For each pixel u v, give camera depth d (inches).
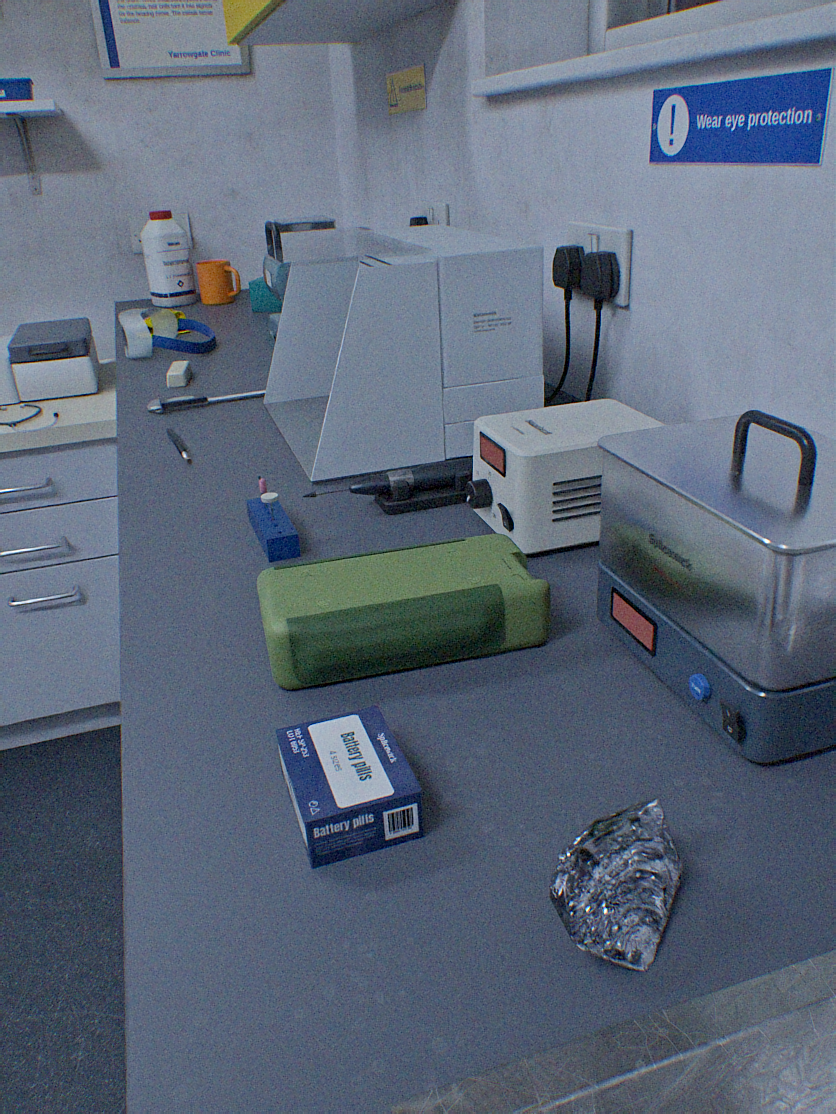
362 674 22.88
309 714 21.81
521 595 23.15
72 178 81.24
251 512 32.20
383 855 17.37
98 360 87.81
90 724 81.29
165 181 83.68
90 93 79.05
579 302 44.73
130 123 80.92
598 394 44.52
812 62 27.44
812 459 19.03
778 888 16.10
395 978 14.80
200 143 83.31
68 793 73.67
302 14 55.89
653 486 20.70
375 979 14.81
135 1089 13.28
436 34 56.82
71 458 69.02
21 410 71.65
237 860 17.45
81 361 73.40
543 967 14.84
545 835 17.63
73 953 58.79
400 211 70.84
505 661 23.54
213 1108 12.95
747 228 31.66
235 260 88.39
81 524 71.32
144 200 83.77
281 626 21.99
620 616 23.39
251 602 27.37
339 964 15.11
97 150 80.96
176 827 18.40
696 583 19.67
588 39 51.54
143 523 33.73
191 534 32.50
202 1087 13.25
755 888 16.13
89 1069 51.24
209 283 79.79
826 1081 14.66
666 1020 13.76
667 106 34.74
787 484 19.41
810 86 27.57
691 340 36.11
